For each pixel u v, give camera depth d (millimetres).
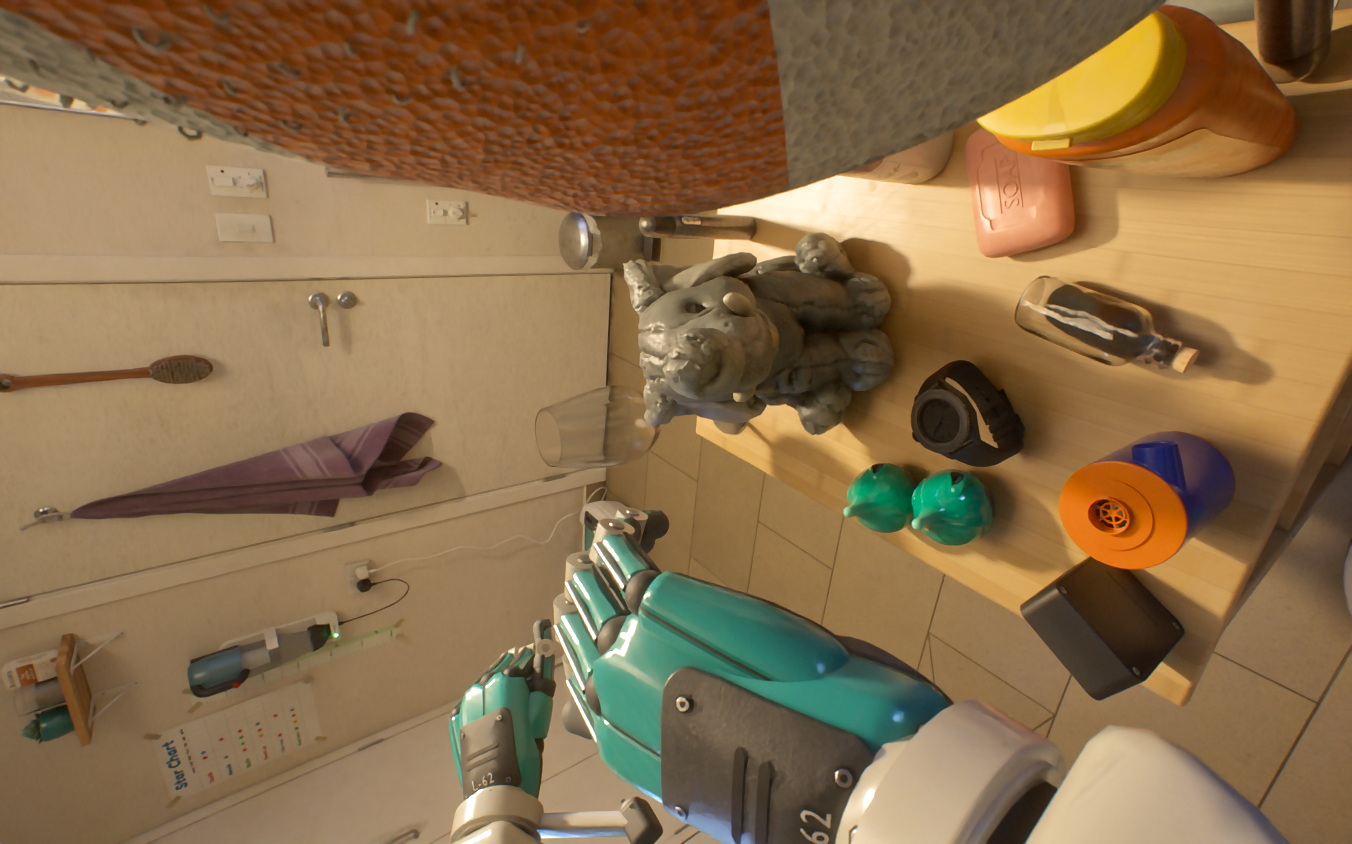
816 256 518
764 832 105
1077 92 217
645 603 123
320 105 70
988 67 92
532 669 386
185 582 1815
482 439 2271
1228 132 249
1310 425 338
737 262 473
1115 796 75
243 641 1969
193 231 1574
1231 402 363
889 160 433
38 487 1562
